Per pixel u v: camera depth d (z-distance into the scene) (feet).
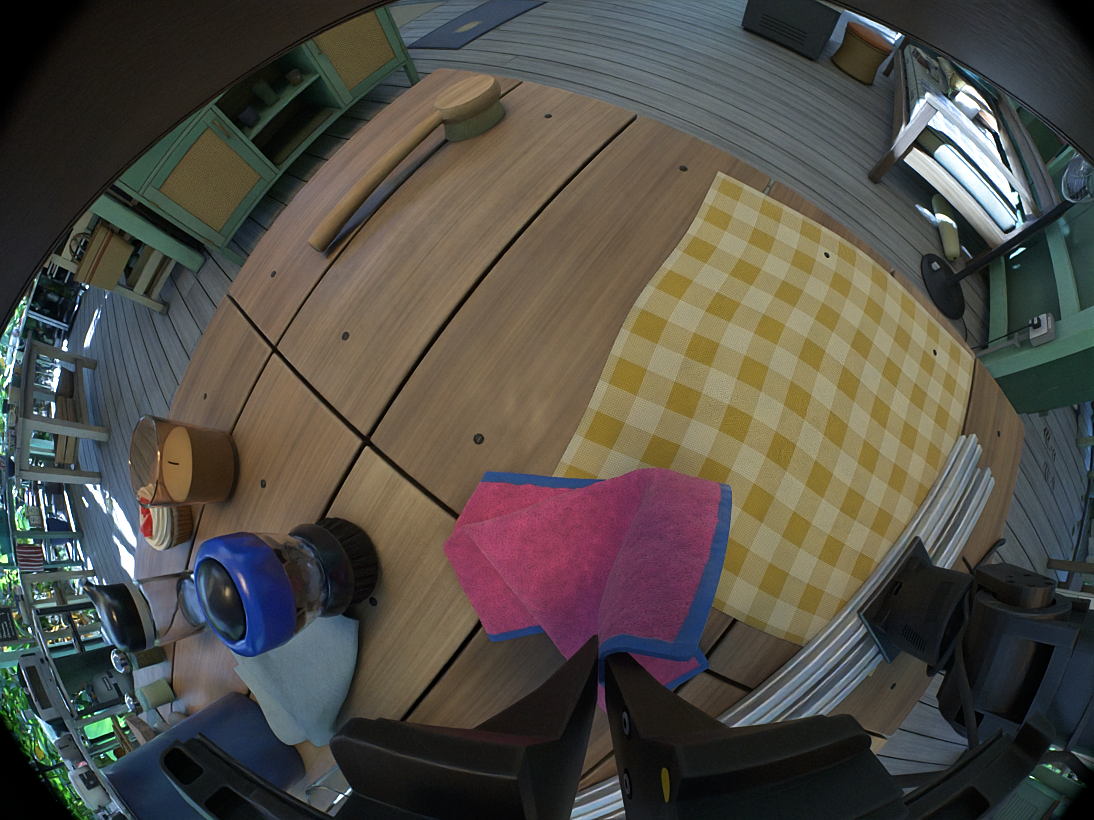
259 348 0.801
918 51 2.265
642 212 0.779
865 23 4.613
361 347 0.771
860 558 0.619
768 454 0.675
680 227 0.767
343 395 0.756
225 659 0.663
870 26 4.584
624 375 0.718
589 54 4.048
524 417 0.720
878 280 0.715
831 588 0.615
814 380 0.691
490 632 0.632
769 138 3.569
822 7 2.608
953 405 0.646
